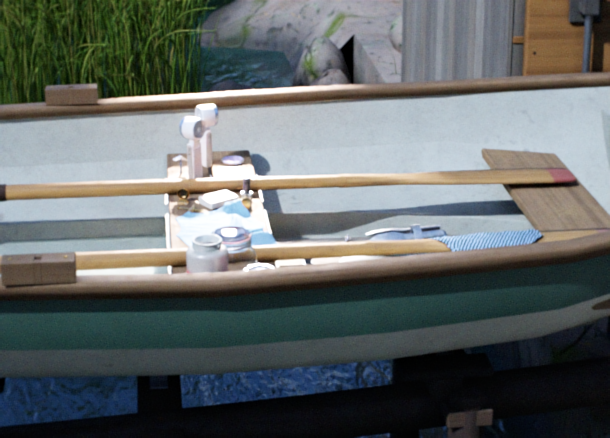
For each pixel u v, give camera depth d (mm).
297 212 3926
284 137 4146
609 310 3169
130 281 2788
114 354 2932
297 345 2962
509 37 4619
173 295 2802
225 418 3365
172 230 3489
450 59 5548
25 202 3995
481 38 4992
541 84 4103
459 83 4127
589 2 4467
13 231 3844
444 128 4165
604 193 3999
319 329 2926
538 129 4119
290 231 3943
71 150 4065
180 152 4119
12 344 2885
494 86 4118
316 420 3383
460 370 3338
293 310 2883
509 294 2956
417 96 4148
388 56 7526
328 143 4156
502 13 4663
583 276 2977
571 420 3935
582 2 4485
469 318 2982
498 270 2884
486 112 4147
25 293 2782
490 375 3354
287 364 3059
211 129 4129
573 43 4598
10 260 2764
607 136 4040
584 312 3107
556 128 4110
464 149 4147
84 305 2831
